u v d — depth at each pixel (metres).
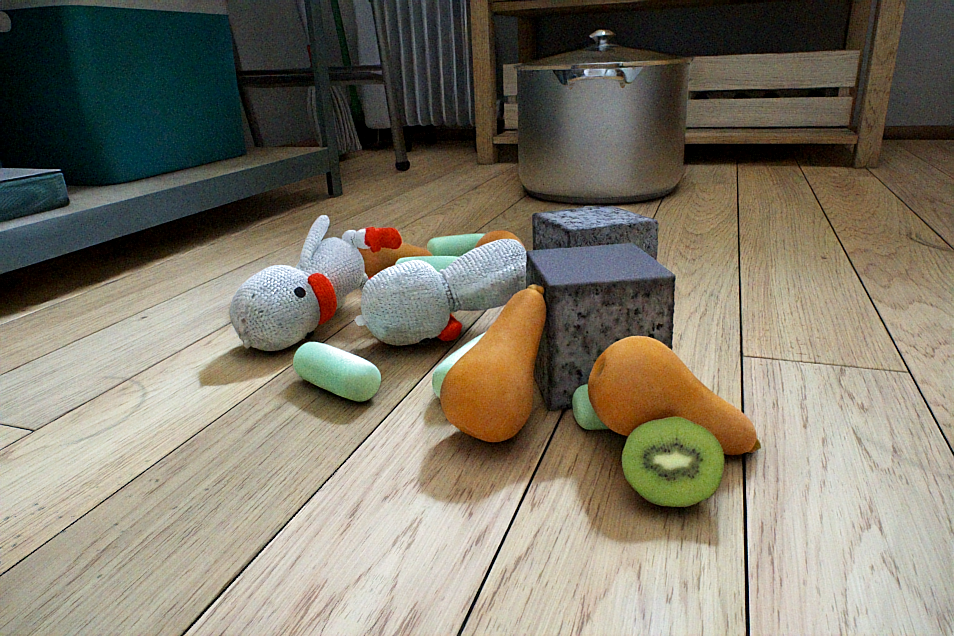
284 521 0.407
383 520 0.404
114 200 0.901
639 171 1.174
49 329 0.735
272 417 0.528
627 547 0.373
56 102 0.989
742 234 0.977
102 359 0.651
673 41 1.931
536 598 0.341
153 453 0.487
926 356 0.580
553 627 0.323
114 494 0.441
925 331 0.629
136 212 0.916
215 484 0.447
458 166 1.708
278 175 1.202
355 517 0.408
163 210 0.960
